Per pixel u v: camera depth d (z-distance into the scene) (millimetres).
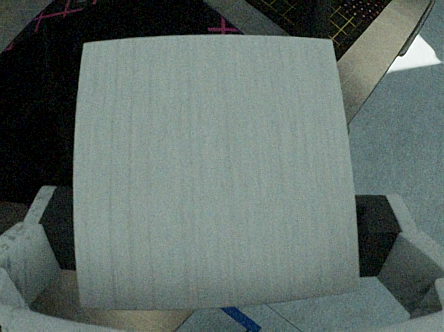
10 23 457
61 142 419
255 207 84
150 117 85
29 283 78
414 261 78
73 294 410
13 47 441
